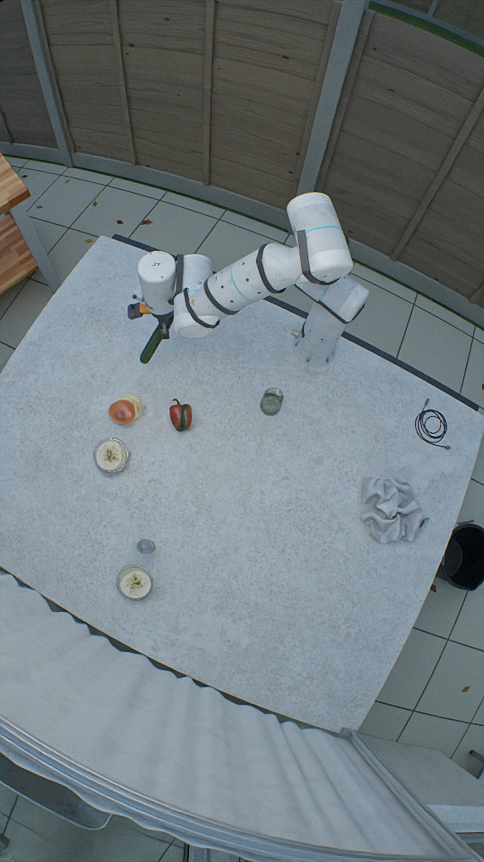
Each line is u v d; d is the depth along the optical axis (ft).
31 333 5.035
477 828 2.985
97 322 5.125
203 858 1.928
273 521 4.676
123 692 2.944
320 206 2.660
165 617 4.333
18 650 2.710
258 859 1.378
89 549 4.452
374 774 3.123
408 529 4.645
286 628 4.388
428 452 4.997
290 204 2.749
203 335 3.651
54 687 2.450
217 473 4.765
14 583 4.194
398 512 4.740
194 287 3.486
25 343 4.996
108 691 2.882
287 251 2.849
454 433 5.086
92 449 4.730
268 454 4.857
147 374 4.995
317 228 2.660
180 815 1.426
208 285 3.247
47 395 4.848
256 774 2.515
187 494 4.685
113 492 4.630
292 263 2.817
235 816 1.759
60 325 5.086
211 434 4.869
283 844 1.405
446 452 5.015
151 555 4.492
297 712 4.137
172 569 4.471
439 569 6.570
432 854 1.624
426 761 5.363
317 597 4.495
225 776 2.243
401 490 4.753
